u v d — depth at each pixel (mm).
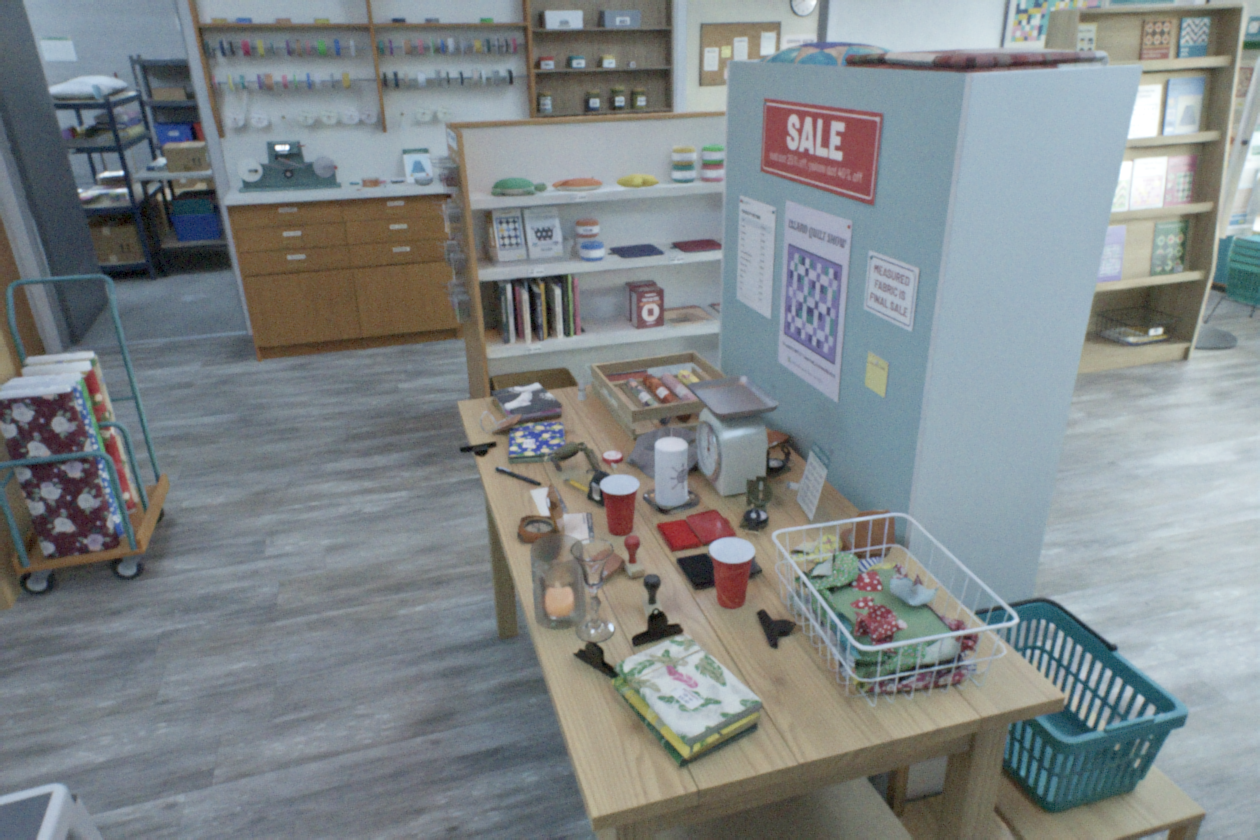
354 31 4856
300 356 5119
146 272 6983
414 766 2240
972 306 1578
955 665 1321
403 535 3267
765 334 2272
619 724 1308
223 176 5121
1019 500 1799
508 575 2612
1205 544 3138
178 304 6144
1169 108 4447
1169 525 3257
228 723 2397
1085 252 1606
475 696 2468
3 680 2584
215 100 4762
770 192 2138
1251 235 5214
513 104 5240
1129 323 5054
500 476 2045
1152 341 4788
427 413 4319
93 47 9436
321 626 2775
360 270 5011
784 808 1763
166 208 7603
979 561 1832
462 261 3658
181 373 4886
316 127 4979
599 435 2245
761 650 1457
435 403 4435
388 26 4784
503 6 5026
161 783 2214
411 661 2611
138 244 6703
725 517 1857
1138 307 5028
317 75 4807
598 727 1303
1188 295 4758
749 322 2359
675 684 1314
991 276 1565
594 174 3797
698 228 4034
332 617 2816
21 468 2778
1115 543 3148
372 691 2497
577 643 1481
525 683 2513
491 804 2126
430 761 2254
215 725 2391
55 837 1817
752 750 1258
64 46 9362
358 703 2454
